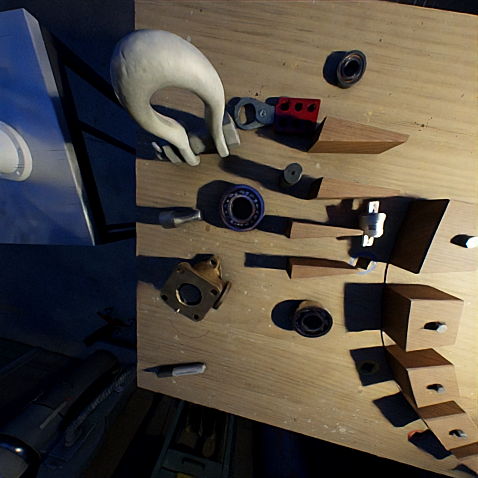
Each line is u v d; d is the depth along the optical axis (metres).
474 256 0.160
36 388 1.358
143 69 0.076
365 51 0.153
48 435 0.929
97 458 1.087
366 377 0.273
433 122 0.162
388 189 0.156
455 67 0.149
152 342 0.309
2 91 0.256
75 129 0.287
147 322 0.295
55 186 0.295
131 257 1.196
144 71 0.076
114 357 1.407
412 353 0.227
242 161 0.194
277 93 0.170
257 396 0.321
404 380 0.228
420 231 0.170
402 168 0.177
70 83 0.892
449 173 0.174
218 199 0.211
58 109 0.261
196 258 0.242
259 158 0.191
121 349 1.378
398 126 0.167
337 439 0.332
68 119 0.276
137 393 1.473
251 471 1.177
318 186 0.166
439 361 0.210
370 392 0.282
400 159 0.175
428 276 0.210
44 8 0.804
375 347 0.253
